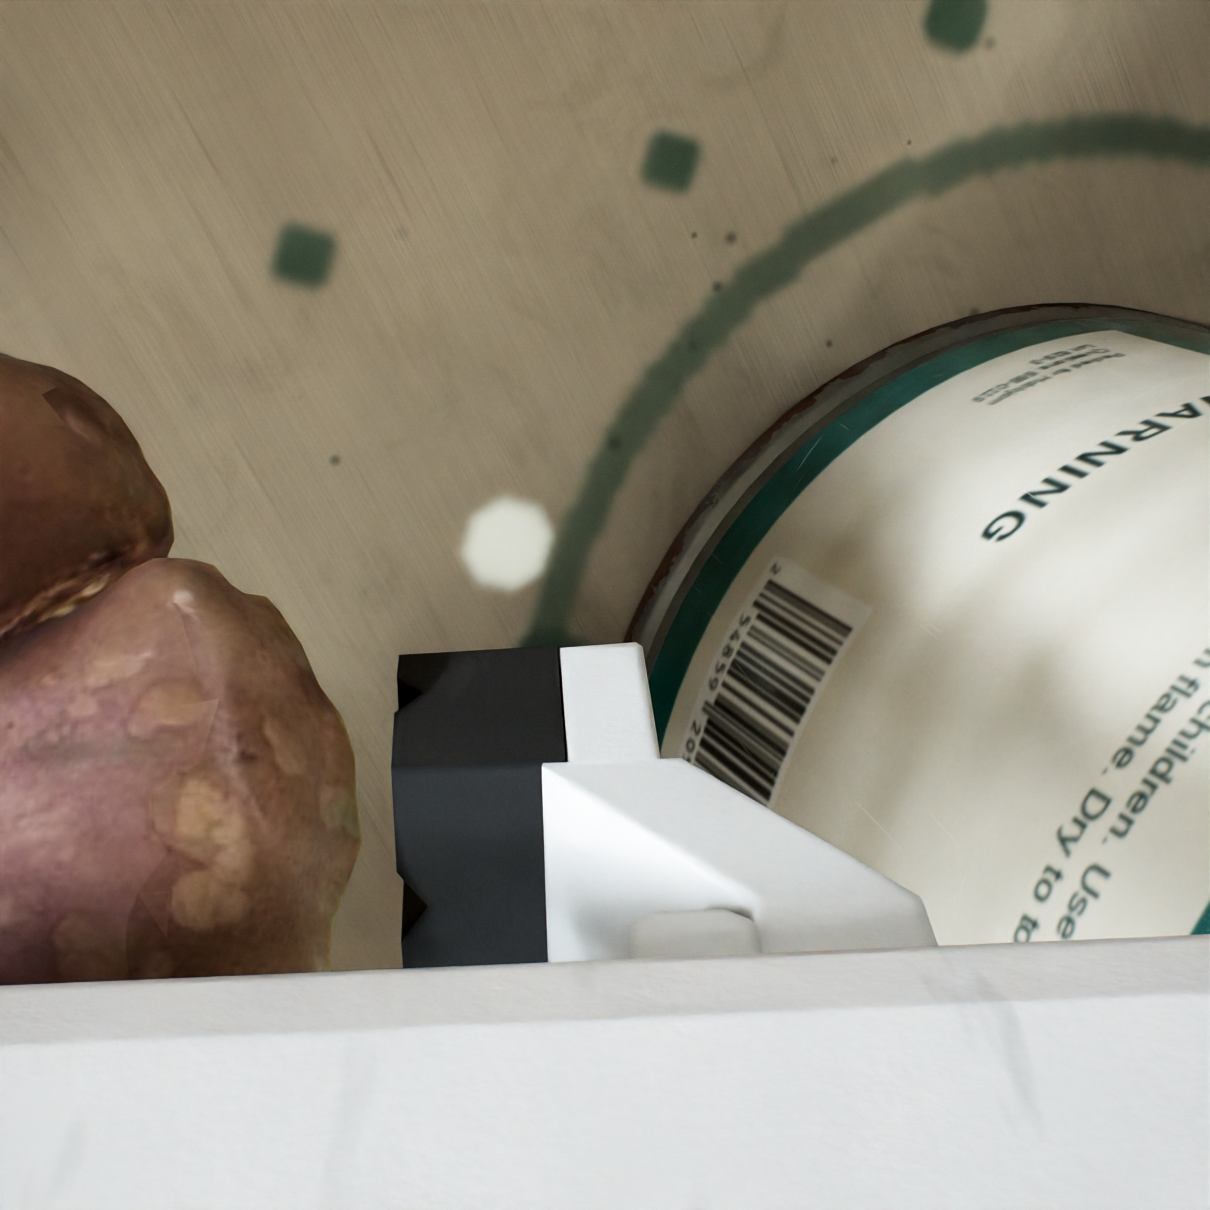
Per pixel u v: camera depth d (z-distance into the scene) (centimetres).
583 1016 8.1
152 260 20.9
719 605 22.3
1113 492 19.0
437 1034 8.0
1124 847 15.9
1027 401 21.3
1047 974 8.4
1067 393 21.2
